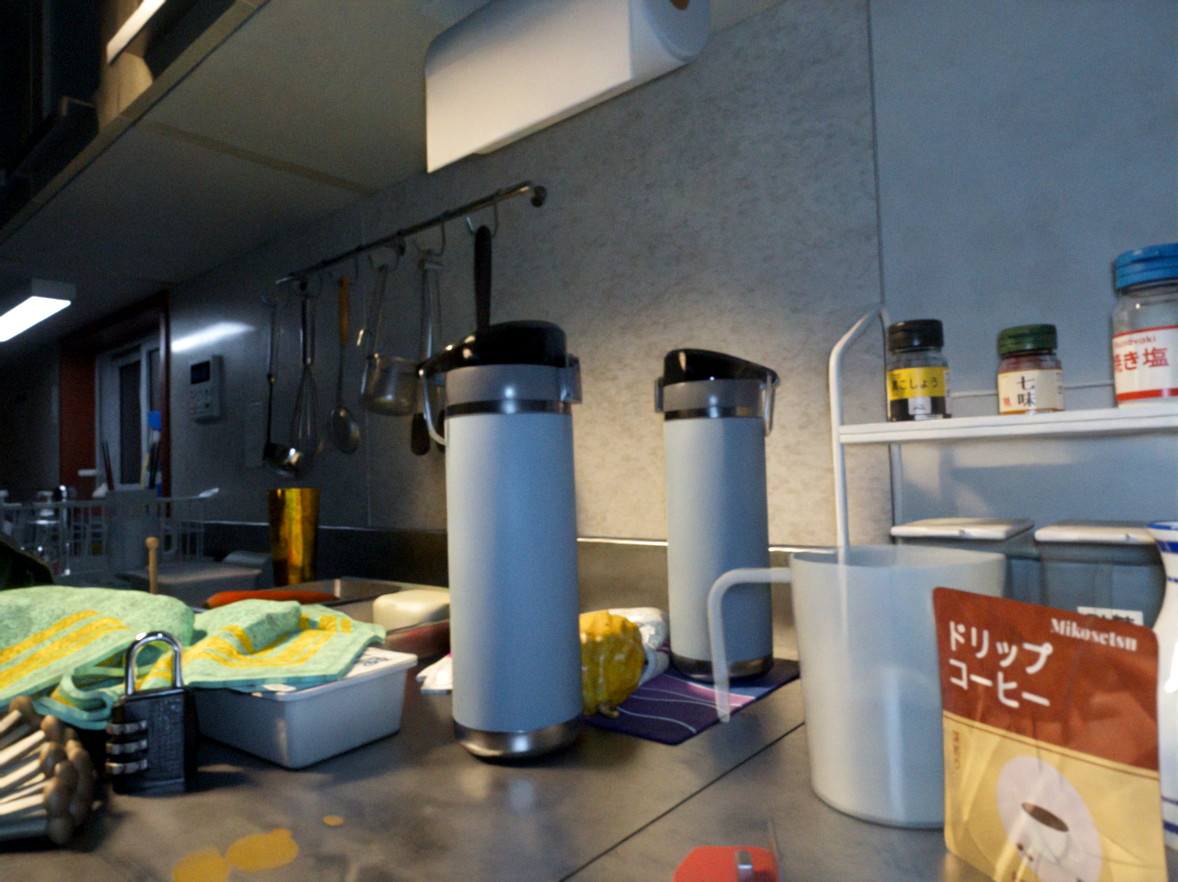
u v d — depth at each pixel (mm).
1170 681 307
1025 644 274
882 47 639
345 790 397
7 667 488
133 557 1294
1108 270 533
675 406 573
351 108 872
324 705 436
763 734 459
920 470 615
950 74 603
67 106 920
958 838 309
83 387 2185
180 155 982
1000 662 284
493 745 421
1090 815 249
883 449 633
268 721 434
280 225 1265
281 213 1209
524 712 421
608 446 829
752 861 299
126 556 1290
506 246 941
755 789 382
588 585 825
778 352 697
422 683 596
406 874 311
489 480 427
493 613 424
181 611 563
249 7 682
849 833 333
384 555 1080
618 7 510
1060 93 553
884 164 637
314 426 1242
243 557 1080
